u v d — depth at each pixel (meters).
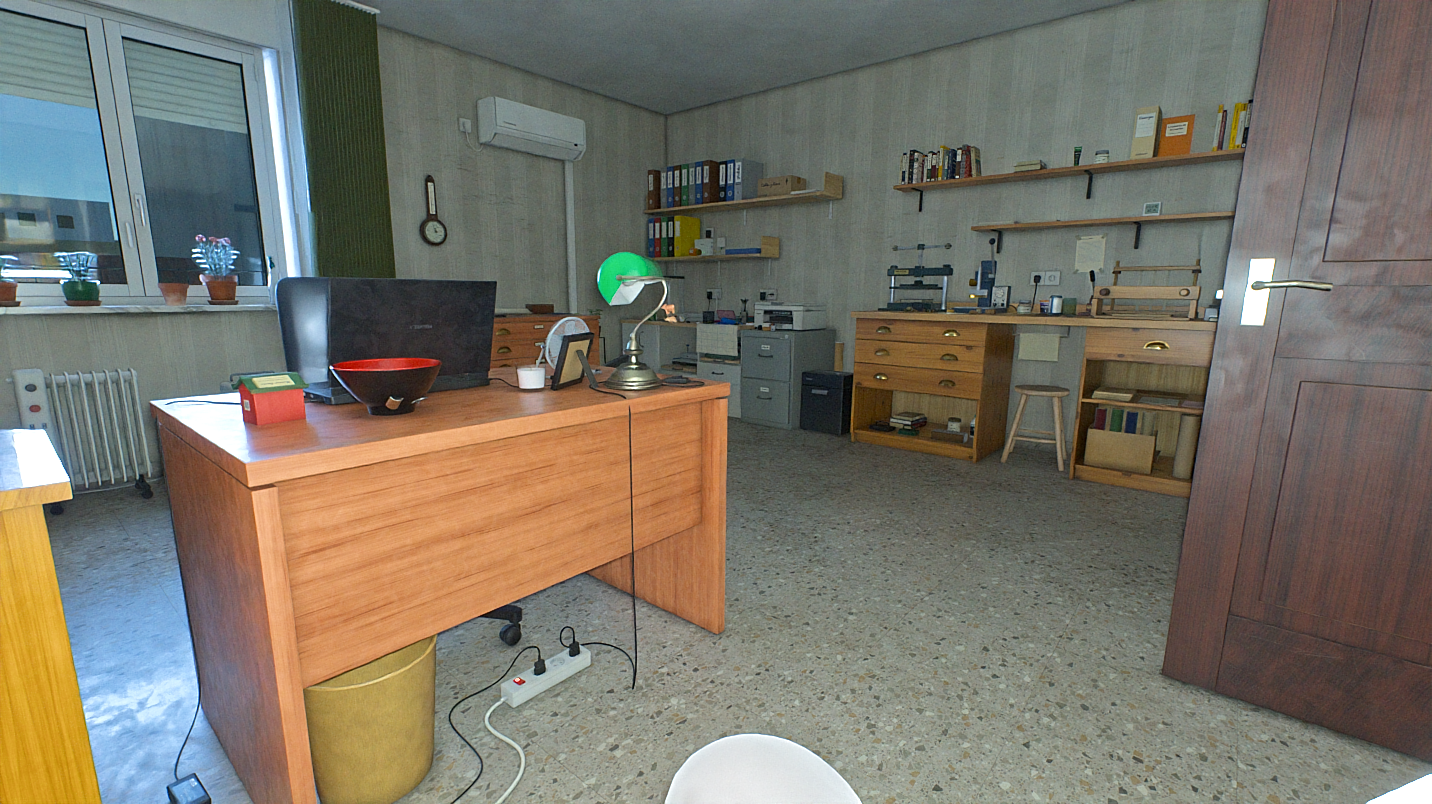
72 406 2.740
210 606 1.216
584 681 1.596
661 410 1.605
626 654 1.712
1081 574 2.236
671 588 1.913
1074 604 2.019
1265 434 1.445
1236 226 1.421
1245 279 1.423
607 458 1.483
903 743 1.387
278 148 3.620
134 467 2.939
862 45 4.062
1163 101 3.389
